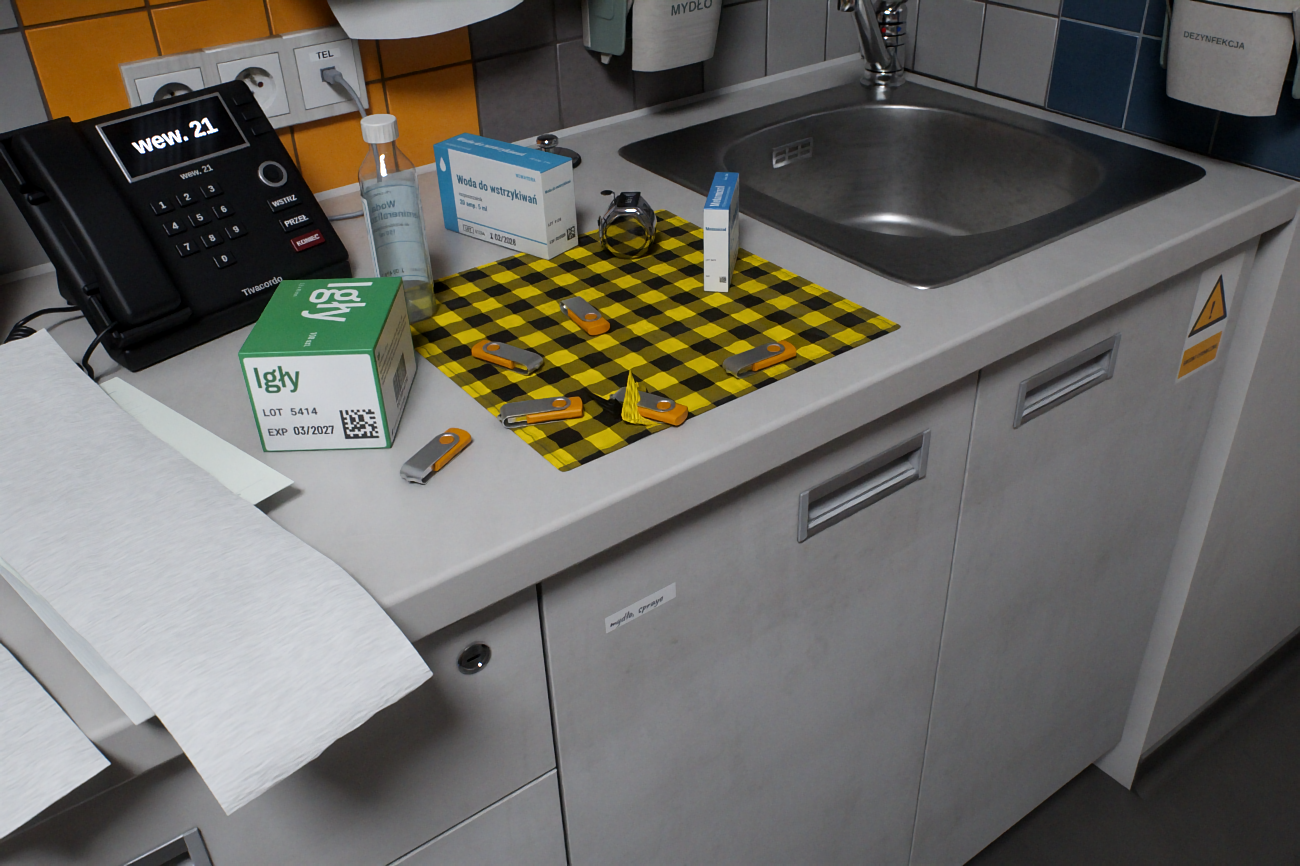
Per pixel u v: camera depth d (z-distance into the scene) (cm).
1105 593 127.6
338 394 72.9
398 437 76.3
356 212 108.2
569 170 97.4
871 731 107.8
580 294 93.3
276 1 102.8
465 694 72.3
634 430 75.7
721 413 77.6
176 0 97.9
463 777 75.6
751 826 101.7
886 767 113.0
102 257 80.6
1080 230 101.0
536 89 122.7
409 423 77.7
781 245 100.4
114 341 82.5
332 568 61.5
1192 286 108.6
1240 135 112.5
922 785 120.0
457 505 69.7
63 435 73.1
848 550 92.0
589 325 86.7
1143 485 121.3
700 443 74.6
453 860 78.6
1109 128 124.7
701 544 80.2
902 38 133.8
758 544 84.3
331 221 108.1
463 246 102.3
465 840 78.5
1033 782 139.2
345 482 72.1
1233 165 113.0
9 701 55.9
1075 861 147.9
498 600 67.7
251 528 64.8
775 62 141.3
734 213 93.4
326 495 71.0
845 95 135.2
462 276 96.8
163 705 53.7
